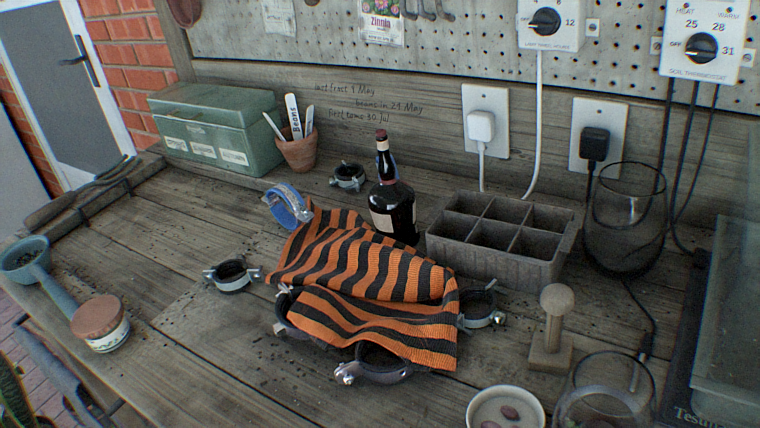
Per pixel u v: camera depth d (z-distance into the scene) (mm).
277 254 710
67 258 829
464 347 534
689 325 504
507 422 451
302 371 537
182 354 577
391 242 656
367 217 753
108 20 1210
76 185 2093
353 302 604
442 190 785
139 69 1256
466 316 541
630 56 576
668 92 552
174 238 833
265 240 741
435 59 730
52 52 1515
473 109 720
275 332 574
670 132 589
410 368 492
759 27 476
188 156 992
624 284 568
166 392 532
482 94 698
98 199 937
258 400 512
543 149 705
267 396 519
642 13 540
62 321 649
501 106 692
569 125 662
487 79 708
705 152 577
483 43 674
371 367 498
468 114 729
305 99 909
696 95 537
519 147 725
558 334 475
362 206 781
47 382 1702
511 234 614
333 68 836
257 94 870
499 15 643
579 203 711
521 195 746
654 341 500
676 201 634
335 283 609
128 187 963
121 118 1464
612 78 604
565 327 536
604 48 589
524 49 647
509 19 635
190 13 945
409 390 500
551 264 544
